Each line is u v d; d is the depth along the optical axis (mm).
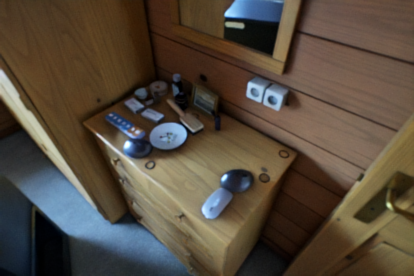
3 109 2050
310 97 743
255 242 1424
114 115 994
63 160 1086
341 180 840
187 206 731
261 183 788
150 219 1272
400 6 494
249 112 960
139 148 846
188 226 858
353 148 742
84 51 901
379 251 718
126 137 939
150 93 1146
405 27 507
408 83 557
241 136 941
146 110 1027
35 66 800
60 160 1229
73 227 1568
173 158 864
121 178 1182
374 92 615
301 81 733
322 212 997
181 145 908
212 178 803
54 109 918
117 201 1500
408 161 501
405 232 614
